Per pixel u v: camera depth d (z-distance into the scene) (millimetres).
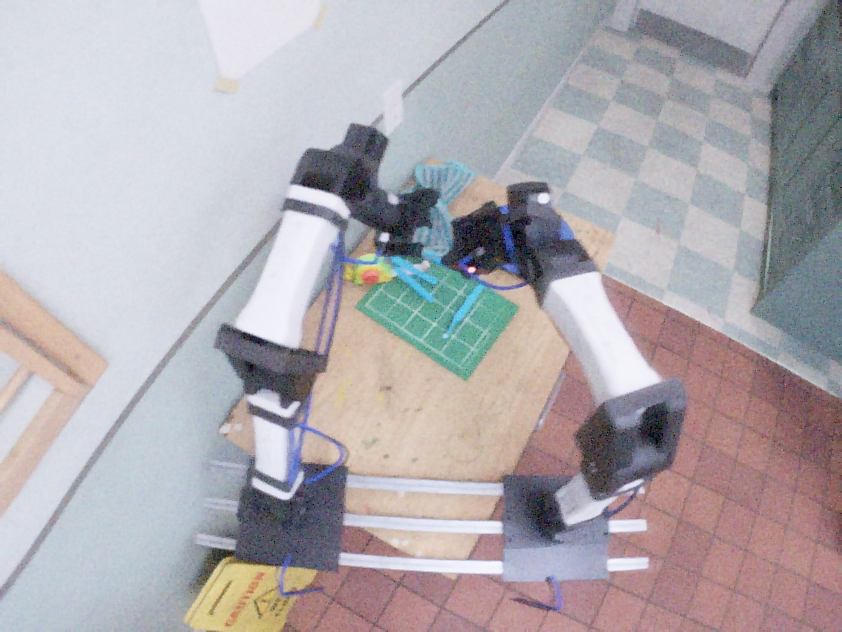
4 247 391
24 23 315
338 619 1381
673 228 2141
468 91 1377
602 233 1171
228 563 973
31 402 494
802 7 2264
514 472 1617
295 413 608
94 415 614
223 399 939
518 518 818
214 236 707
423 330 1037
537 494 847
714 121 2581
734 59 2804
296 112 741
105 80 414
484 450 915
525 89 1954
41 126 373
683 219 2171
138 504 795
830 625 1288
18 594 563
